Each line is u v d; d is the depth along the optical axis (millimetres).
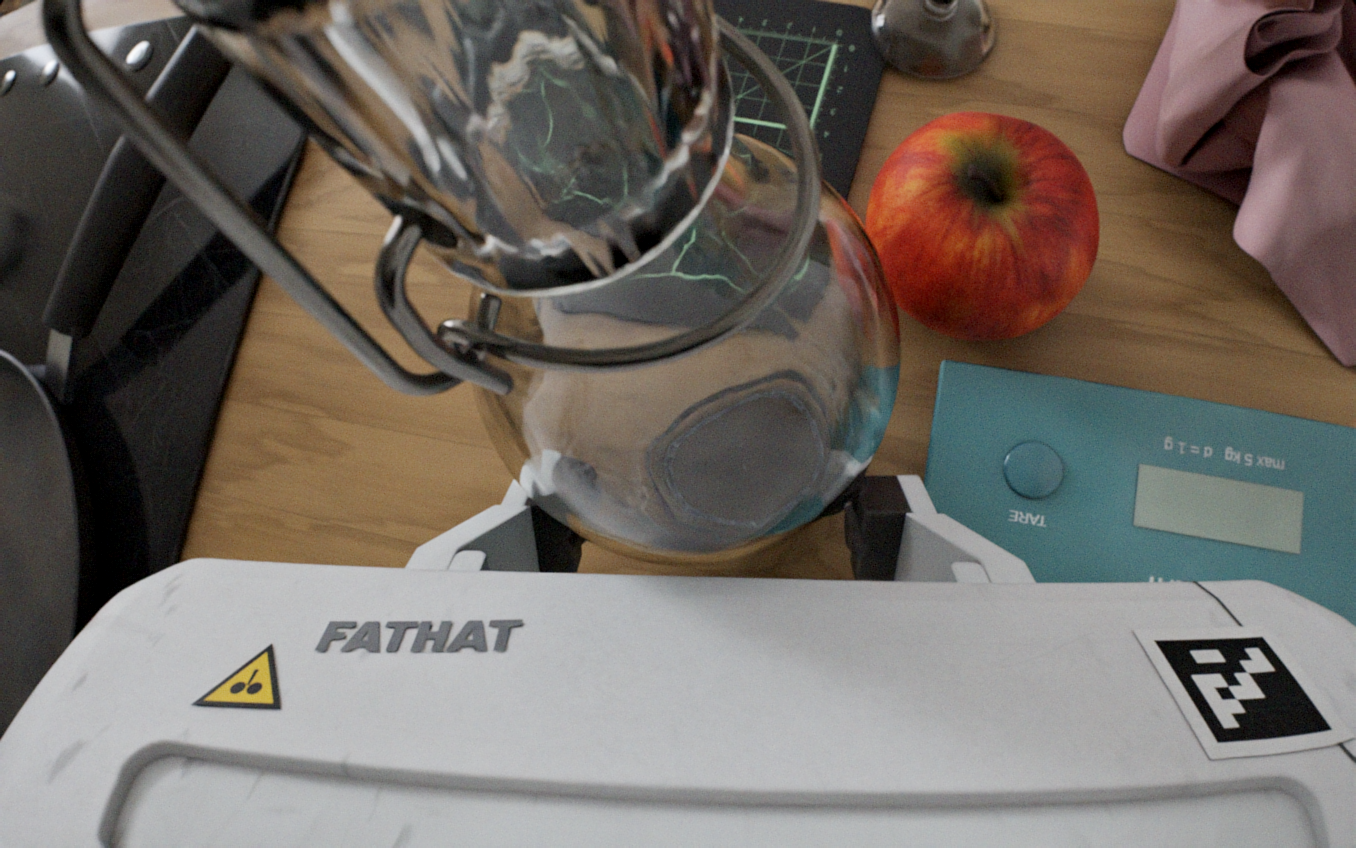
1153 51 236
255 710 85
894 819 74
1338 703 78
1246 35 162
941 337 232
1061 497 193
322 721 83
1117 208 228
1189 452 189
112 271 277
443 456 258
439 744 81
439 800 77
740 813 76
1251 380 209
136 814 73
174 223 304
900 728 82
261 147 302
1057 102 239
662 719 84
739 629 97
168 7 349
